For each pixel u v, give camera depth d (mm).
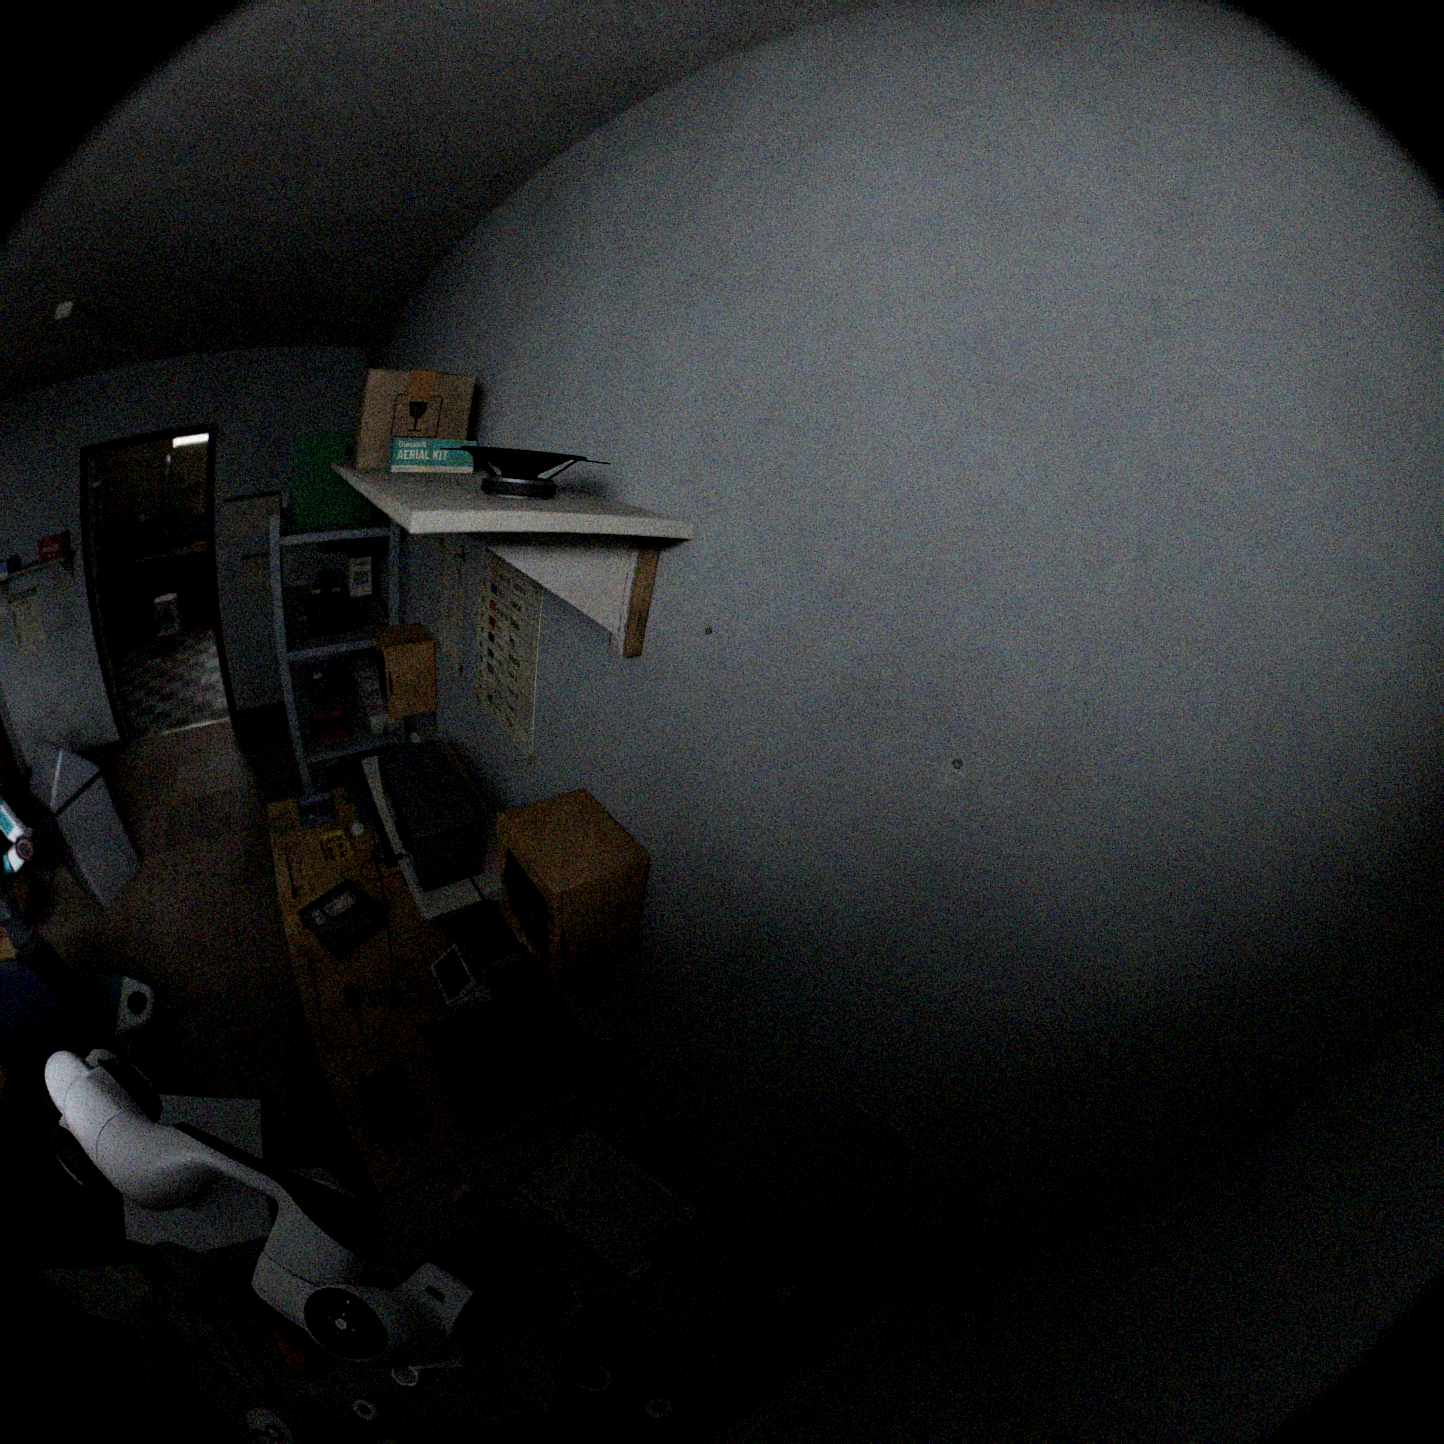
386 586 1754
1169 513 223
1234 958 225
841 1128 527
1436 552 87
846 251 307
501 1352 357
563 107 374
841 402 358
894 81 190
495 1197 645
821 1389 294
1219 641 219
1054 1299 227
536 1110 844
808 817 475
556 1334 425
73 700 1470
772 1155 657
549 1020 1052
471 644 1032
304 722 1563
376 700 1689
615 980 863
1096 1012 304
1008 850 346
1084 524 264
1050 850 322
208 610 3964
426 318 1148
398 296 1324
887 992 447
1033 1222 345
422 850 822
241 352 1540
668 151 384
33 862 890
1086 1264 243
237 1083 965
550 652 764
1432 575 94
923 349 300
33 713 1168
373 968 998
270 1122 601
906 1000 433
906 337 305
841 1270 617
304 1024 1315
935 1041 416
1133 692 266
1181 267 150
